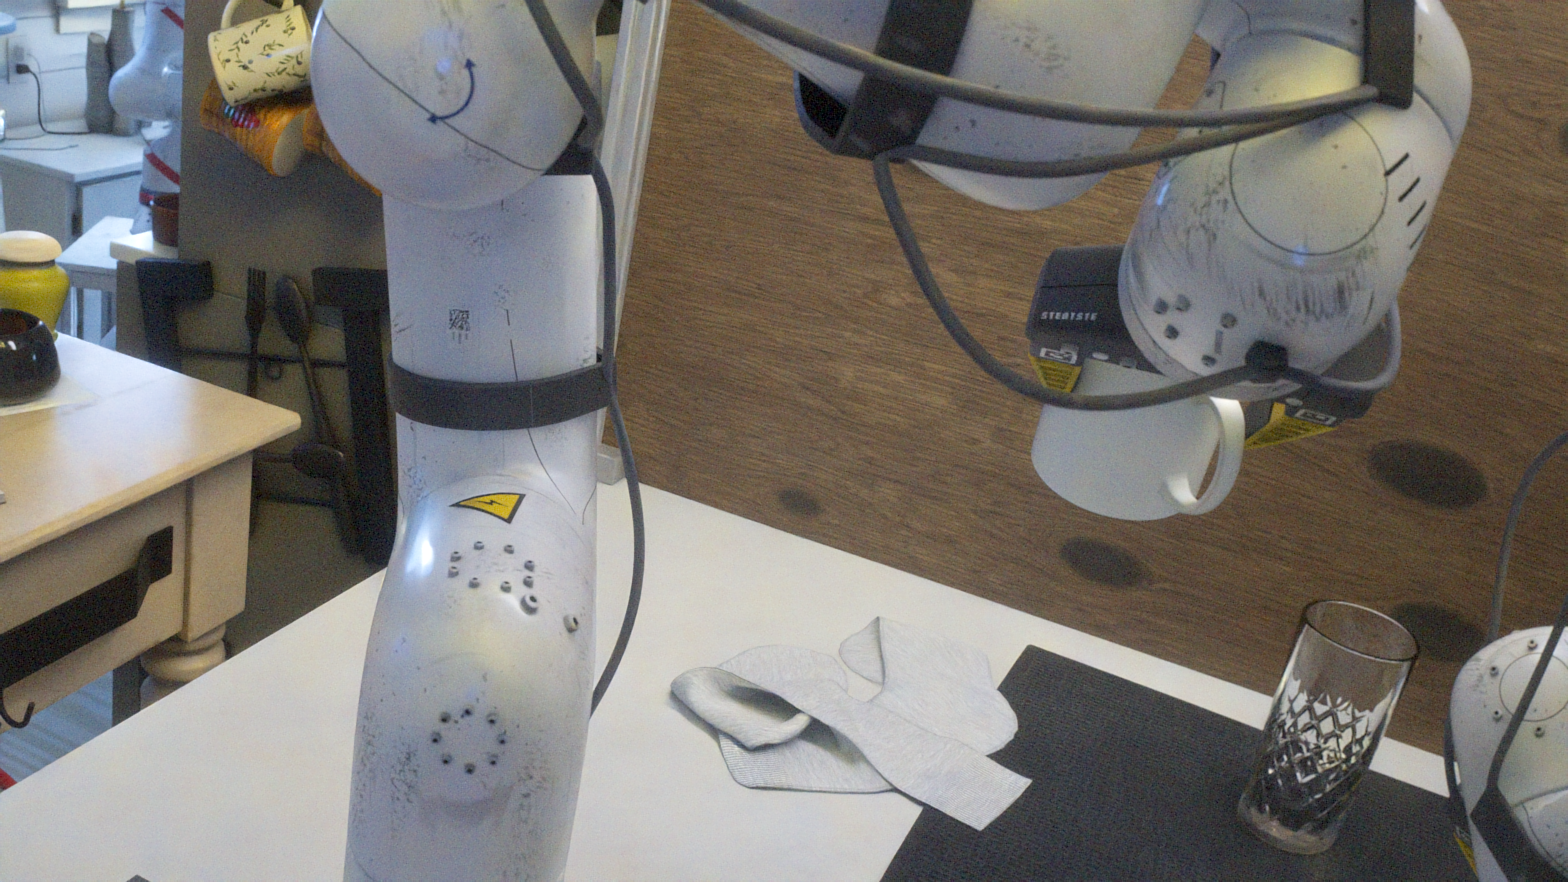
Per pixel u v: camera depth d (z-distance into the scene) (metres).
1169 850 0.926
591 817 0.903
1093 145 0.386
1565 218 0.918
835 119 0.433
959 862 0.895
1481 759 0.535
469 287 0.545
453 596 0.475
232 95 1.482
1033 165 0.385
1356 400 0.507
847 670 1.100
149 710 0.957
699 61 1.230
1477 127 0.936
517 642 0.466
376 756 0.486
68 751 2.375
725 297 1.279
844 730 0.984
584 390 0.564
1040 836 0.928
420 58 0.385
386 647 0.483
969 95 0.344
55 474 1.218
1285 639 1.111
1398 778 1.033
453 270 0.544
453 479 0.560
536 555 0.505
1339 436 1.049
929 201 1.163
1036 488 1.183
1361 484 1.049
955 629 1.178
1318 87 0.388
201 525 1.364
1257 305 0.395
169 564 1.346
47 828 0.840
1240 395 0.468
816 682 1.046
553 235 0.539
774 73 1.199
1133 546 1.155
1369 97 0.378
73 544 1.229
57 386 1.392
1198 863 0.916
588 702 0.494
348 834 0.523
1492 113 0.927
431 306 0.553
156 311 1.759
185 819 0.860
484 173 0.402
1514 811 0.514
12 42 3.756
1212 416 0.655
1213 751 1.041
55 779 0.881
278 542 1.802
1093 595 1.183
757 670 1.080
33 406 1.342
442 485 0.561
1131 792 0.984
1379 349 0.510
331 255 1.630
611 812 0.909
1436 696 1.057
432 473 0.570
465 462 0.564
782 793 0.947
